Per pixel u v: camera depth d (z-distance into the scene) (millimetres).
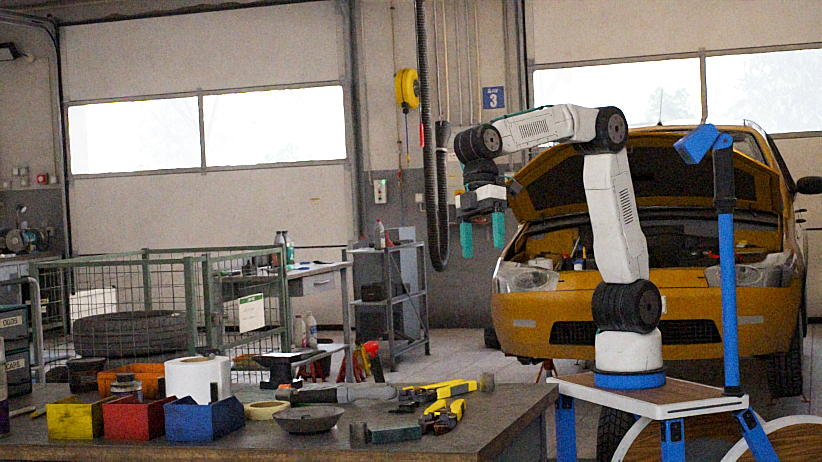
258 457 2497
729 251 2840
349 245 12008
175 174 12548
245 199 12329
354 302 9404
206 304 6277
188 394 2979
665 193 6913
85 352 6405
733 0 10837
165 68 12523
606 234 3009
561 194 7008
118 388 2933
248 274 7468
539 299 6549
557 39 11317
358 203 11993
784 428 2944
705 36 10923
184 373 2979
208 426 2582
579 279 6443
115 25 12670
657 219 7172
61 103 12906
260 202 12282
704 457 3194
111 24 12683
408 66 11817
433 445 2431
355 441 2468
